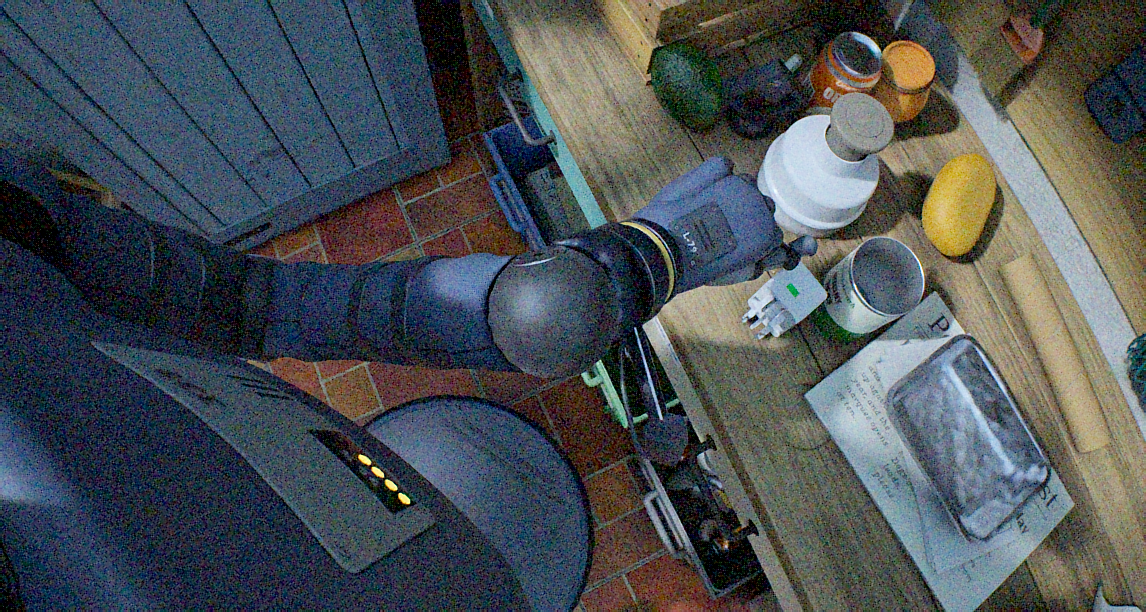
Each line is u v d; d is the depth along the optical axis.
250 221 1.411
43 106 0.829
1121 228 0.583
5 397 0.120
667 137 0.702
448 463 1.199
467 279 0.370
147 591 0.109
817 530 0.593
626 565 1.404
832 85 0.629
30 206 0.231
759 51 0.740
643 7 0.624
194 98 1.003
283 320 0.473
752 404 0.625
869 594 0.577
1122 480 0.611
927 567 0.576
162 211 1.215
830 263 0.668
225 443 0.187
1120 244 0.591
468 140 1.676
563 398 1.503
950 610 0.564
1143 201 0.544
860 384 0.625
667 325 0.661
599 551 1.411
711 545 1.387
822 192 0.608
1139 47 0.454
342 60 1.103
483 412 1.227
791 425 0.621
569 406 1.498
